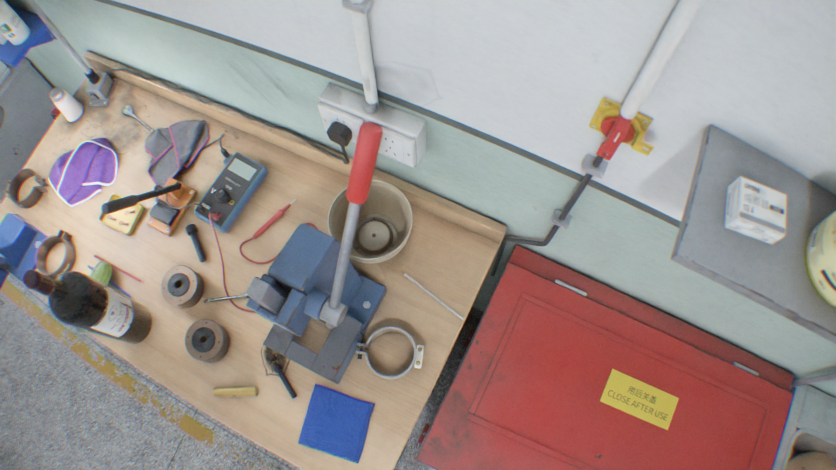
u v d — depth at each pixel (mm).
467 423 984
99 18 1020
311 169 1165
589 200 822
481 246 1103
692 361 1011
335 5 667
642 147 603
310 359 957
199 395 1006
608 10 476
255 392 991
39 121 1792
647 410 982
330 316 741
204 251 1106
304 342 1042
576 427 976
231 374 1021
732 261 484
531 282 1073
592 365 1015
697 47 457
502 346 1029
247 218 1130
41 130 1822
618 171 714
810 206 503
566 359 1020
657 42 464
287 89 958
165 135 1197
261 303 669
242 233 1118
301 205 1138
